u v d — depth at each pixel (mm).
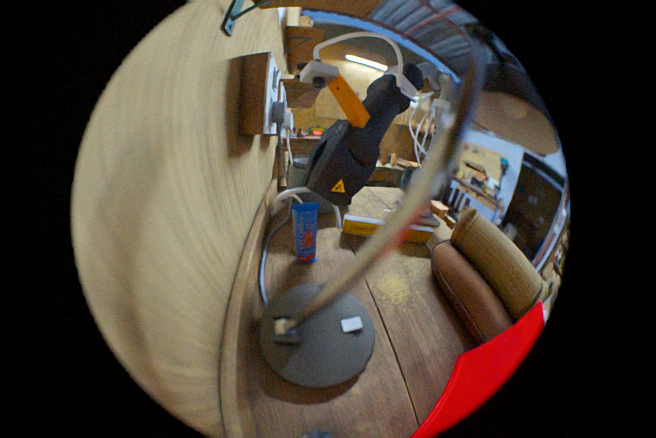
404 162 1539
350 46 945
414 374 72
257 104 157
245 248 208
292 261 245
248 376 74
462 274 144
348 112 160
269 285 197
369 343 113
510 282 62
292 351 101
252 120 169
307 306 79
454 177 1646
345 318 139
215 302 103
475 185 1387
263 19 78
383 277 221
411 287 198
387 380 75
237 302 130
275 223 340
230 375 54
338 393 69
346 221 309
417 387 52
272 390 66
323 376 80
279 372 80
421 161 1988
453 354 72
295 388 73
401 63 101
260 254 247
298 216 188
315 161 211
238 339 94
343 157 177
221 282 126
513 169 690
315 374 81
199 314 73
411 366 84
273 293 186
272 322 130
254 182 287
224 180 151
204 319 76
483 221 150
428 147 1857
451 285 155
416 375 69
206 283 98
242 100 148
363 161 198
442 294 173
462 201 1944
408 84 154
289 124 361
